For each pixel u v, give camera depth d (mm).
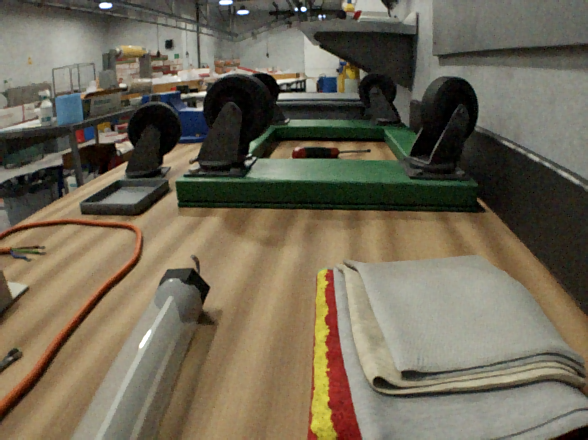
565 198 299
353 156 791
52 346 231
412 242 403
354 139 978
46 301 294
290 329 272
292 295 314
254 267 360
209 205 513
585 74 278
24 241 413
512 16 387
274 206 504
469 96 499
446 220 459
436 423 163
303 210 499
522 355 189
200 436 181
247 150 560
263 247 399
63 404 190
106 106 2702
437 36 739
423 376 187
